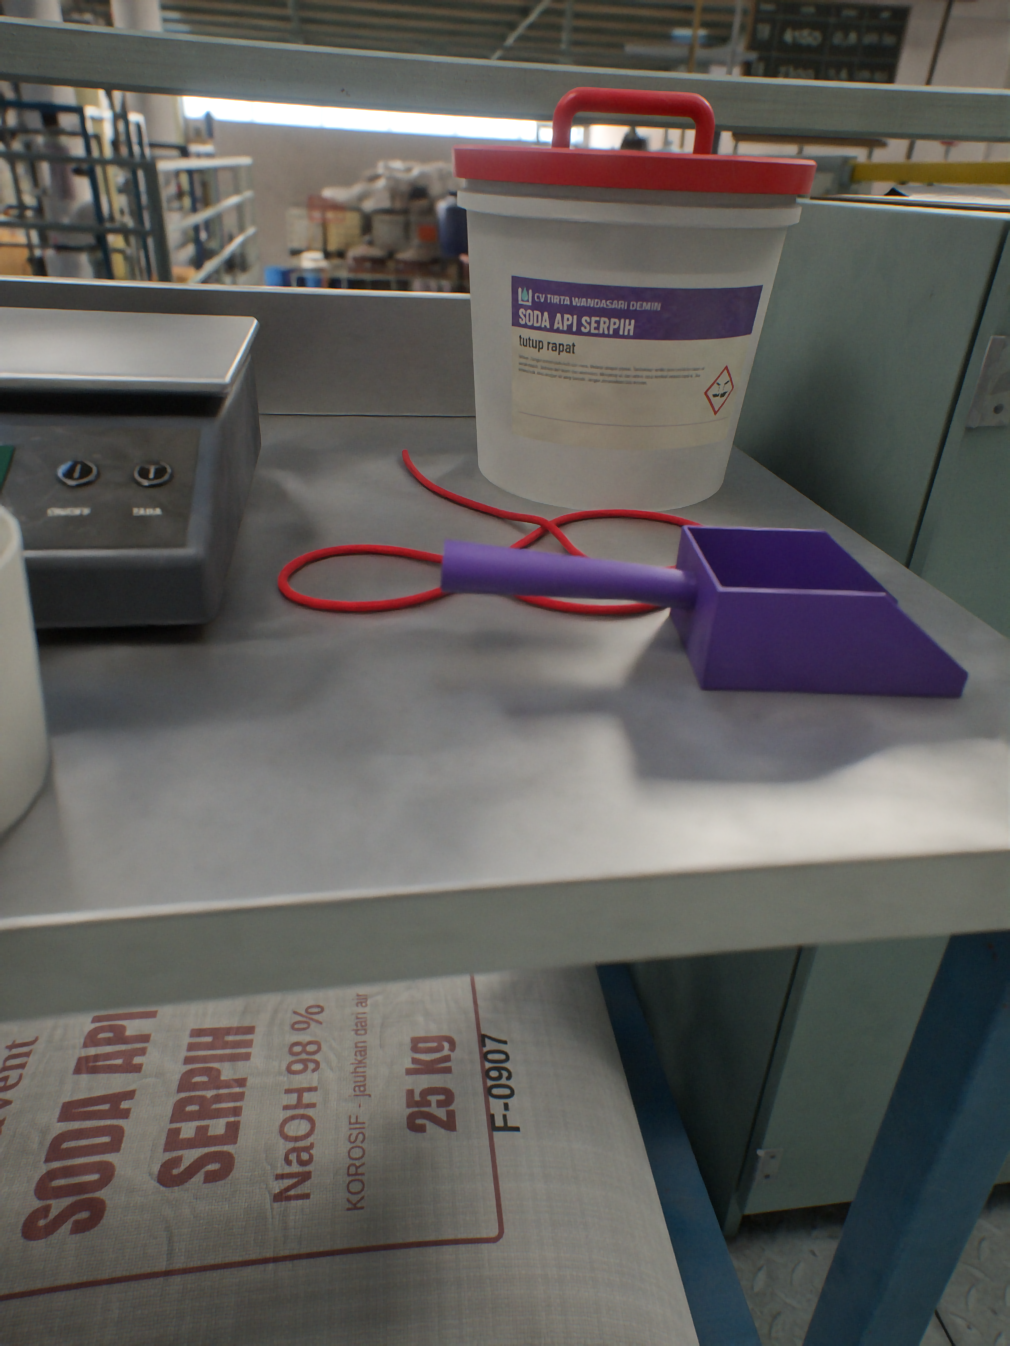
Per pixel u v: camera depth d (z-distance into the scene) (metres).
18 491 0.405
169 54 0.737
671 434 0.574
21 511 0.397
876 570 0.530
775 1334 0.908
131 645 0.408
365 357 0.773
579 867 0.291
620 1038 0.992
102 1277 0.654
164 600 0.399
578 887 0.288
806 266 0.723
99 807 0.307
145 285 0.722
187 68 0.743
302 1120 0.750
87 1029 0.822
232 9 17.444
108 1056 0.797
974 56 11.166
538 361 0.560
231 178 26.869
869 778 0.343
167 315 0.606
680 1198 0.844
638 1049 0.981
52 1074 0.782
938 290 0.566
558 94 0.792
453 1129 0.757
